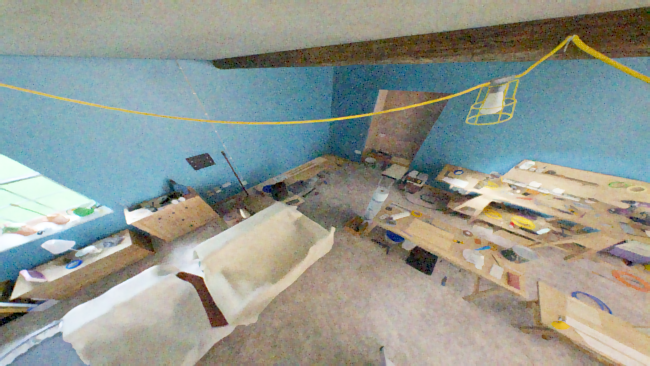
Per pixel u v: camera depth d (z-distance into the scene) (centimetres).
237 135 262.6
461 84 222.1
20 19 43.3
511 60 66.2
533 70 179.9
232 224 220.8
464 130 250.6
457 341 153.0
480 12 44.1
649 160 169.0
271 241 193.7
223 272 160.3
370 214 245.7
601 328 126.7
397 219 191.2
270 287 155.6
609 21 45.6
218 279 153.7
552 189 223.5
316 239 191.3
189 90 191.2
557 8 42.1
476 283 177.2
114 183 191.5
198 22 48.5
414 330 159.9
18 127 131.5
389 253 227.3
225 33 62.8
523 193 215.4
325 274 205.1
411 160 371.9
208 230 264.9
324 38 75.8
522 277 136.4
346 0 35.1
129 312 123.4
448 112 249.6
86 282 192.1
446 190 327.7
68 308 179.1
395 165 349.2
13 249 166.2
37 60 122.0
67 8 36.7
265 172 353.0
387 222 183.4
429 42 70.3
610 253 213.0
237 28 55.9
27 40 69.1
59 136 147.3
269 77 246.2
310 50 105.8
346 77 316.0
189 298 141.3
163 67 167.2
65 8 36.7
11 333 162.4
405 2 36.6
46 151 147.0
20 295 156.5
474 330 159.3
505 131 223.0
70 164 160.7
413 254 224.0
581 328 126.2
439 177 254.8
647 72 144.0
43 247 180.4
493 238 244.8
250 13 41.8
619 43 46.3
